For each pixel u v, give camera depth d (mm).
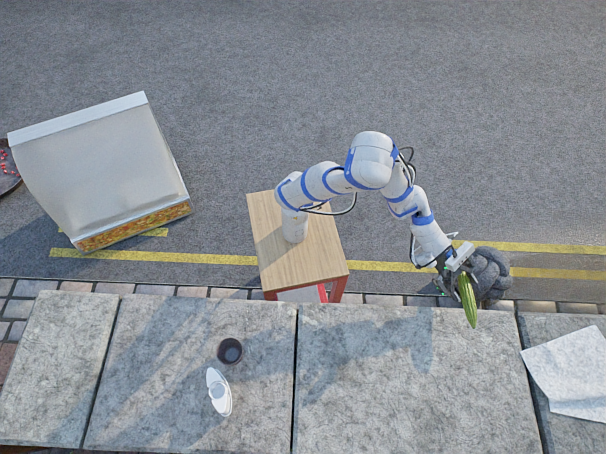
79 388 1089
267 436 1038
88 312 1189
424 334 1166
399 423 1053
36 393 1081
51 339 1150
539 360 1130
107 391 1086
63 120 1973
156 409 1065
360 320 1185
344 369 1118
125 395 1081
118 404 1070
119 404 1070
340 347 1147
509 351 1145
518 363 1129
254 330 1168
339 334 1165
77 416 1057
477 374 1114
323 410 1067
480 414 1066
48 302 1200
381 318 1188
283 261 1396
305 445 1027
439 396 1085
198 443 1029
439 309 1206
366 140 778
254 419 1057
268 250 1415
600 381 1102
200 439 1033
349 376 1109
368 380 1104
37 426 1044
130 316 1184
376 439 1035
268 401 1078
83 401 1074
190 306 1199
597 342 1155
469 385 1100
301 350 1142
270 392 1089
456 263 1032
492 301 2192
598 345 1151
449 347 1149
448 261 1041
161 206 2287
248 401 1077
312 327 1174
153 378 1102
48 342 1146
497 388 1097
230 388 1092
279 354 1136
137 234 2343
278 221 1471
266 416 1061
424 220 1059
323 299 2034
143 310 1192
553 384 1094
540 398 1090
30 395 1078
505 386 1100
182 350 1139
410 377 1108
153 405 1069
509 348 1149
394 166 878
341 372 1114
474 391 1092
